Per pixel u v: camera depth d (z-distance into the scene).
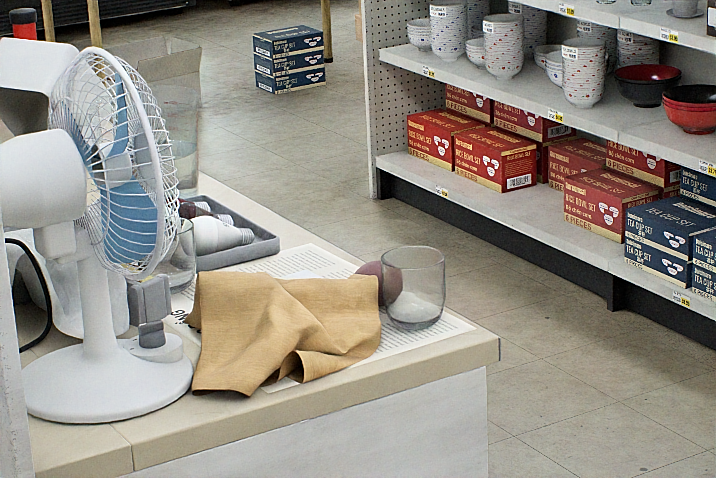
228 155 5.872
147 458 1.789
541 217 4.643
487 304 4.446
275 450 1.875
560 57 4.617
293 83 6.670
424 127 5.158
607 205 4.424
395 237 4.981
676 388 3.900
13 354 1.671
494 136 4.966
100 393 1.843
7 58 2.776
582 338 4.202
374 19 5.148
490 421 3.781
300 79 6.682
